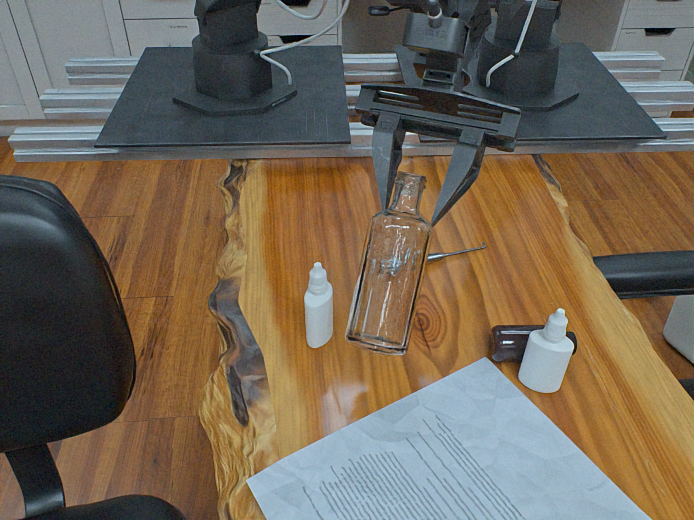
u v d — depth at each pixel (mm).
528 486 551
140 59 1160
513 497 543
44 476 970
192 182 2321
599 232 2104
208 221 2134
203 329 1744
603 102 1037
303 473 559
